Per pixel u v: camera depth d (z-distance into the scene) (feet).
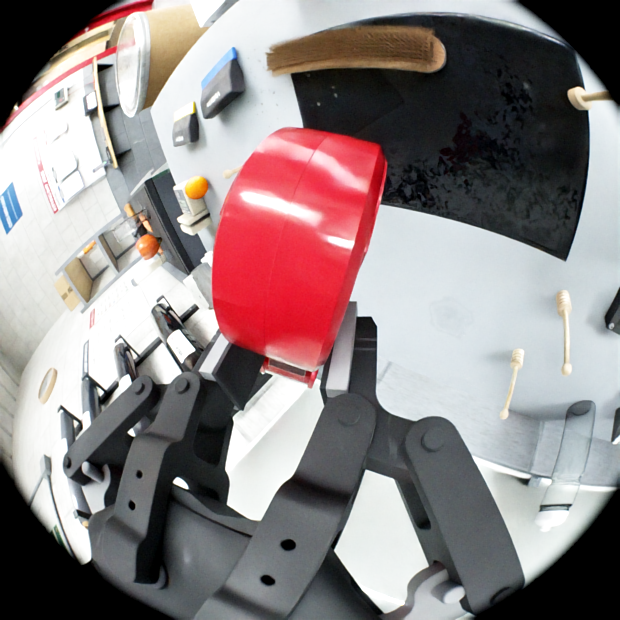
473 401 1.214
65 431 1.085
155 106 1.366
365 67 0.504
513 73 0.228
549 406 0.770
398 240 0.970
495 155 0.476
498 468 0.786
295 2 0.341
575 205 0.340
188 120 1.150
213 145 1.303
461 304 0.936
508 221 0.580
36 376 2.572
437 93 0.456
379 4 0.260
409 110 0.561
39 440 1.106
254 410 1.575
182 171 1.837
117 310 3.395
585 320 0.463
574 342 0.539
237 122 1.040
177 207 2.646
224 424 0.213
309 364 0.171
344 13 0.344
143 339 2.532
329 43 0.459
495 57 0.226
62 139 2.695
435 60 0.334
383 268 1.133
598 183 0.218
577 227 0.370
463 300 0.916
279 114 0.868
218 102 0.861
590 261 0.370
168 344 1.759
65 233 4.530
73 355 2.742
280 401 1.599
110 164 4.823
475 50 0.251
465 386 1.232
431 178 0.692
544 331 0.660
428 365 1.363
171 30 0.815
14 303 2.783
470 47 0.252
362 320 0.253
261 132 1.007
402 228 0.917
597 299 0.386
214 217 1.988
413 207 0.819
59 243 4.409
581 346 0.509
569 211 0.371
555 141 0.281
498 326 0.845
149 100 1.638
